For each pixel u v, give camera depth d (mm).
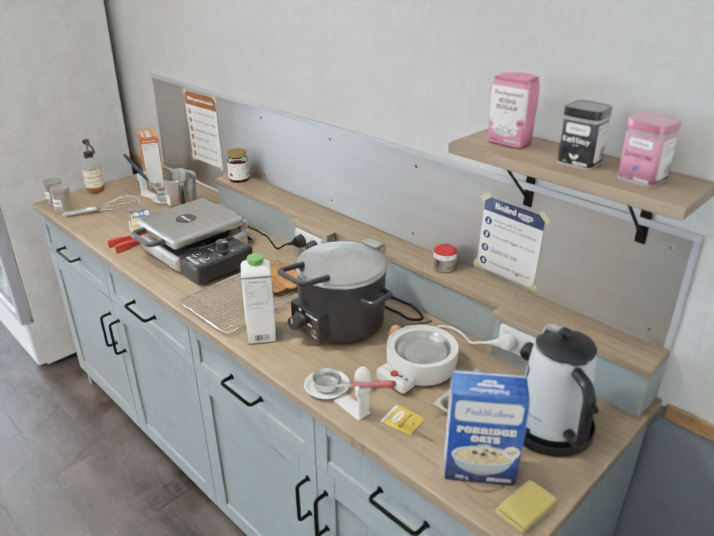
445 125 1593
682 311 1314
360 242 1822
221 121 2315
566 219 1434
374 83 1716
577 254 1445
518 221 1529
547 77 1350
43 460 2448
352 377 1490
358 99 1780
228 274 1924
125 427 2615
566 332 1227
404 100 1661
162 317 1910
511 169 1292
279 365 1531
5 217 2571
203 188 2542
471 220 1635
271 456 1697
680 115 1182
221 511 2240
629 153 1155
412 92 1632
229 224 1978
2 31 2326
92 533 2153
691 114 1168
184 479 2370
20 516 2211
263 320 1576
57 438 2555
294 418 1525
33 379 2888
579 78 1300
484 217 1600
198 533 2157
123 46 2668
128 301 2078
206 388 1835
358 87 1764
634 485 1557
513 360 1516
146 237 2008
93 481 2358
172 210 2049
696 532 1472
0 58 2354
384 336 1636
